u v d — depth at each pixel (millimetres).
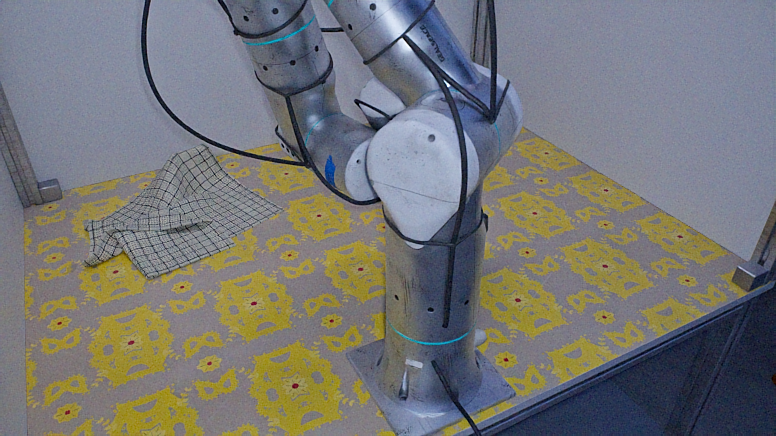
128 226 1143
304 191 1324
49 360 906
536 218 1229
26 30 1142
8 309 892
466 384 819
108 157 1342
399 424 796
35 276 1077
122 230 1140
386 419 809
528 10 1460
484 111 639
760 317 2062
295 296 1030
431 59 634
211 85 1370
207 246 1142
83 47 1205
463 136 552
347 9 652
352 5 646
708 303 1008
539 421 1426
